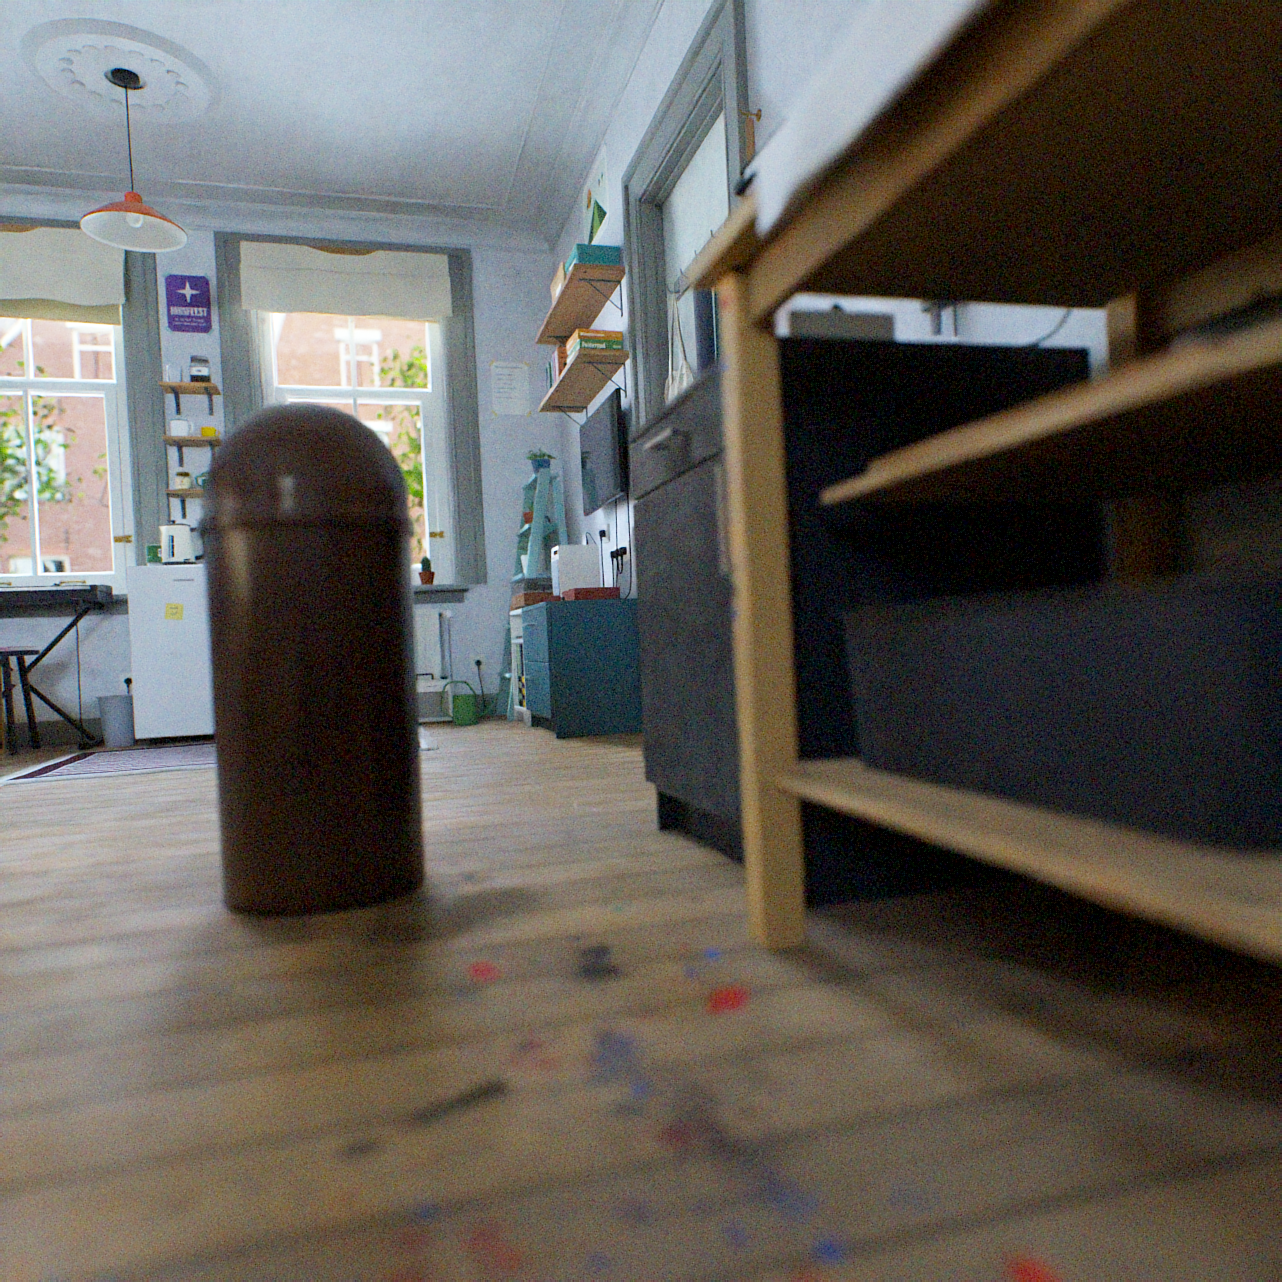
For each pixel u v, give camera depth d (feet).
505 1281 1.925
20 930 4.690
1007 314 5.535
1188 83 2.679
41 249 15.633
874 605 4.484
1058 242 3.740
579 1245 2.026
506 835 6.403
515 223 17.502
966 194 3.282
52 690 15.794
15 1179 2.413
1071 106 2.761
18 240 15.559
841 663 4.435
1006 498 4.180
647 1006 3.309
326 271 16.614
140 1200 2.286
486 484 17.738
